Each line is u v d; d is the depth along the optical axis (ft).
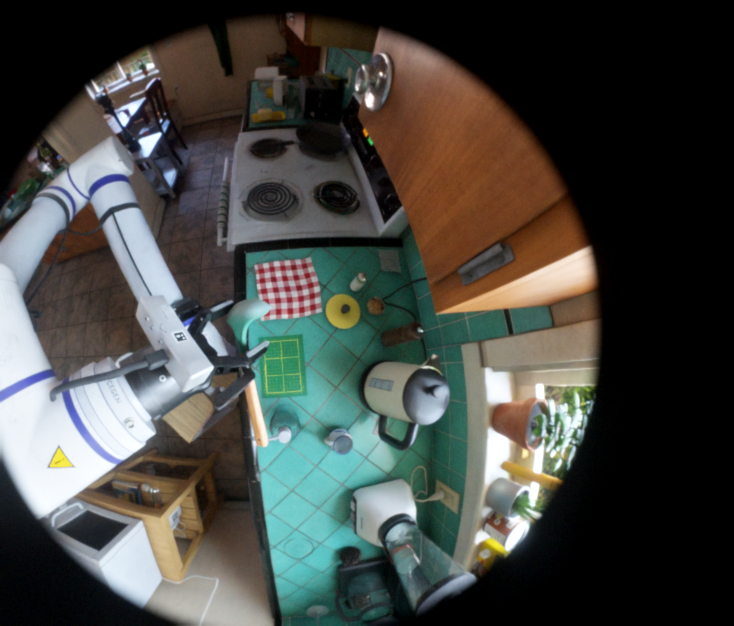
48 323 5.165
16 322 0.313
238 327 0.861
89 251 5.648
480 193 0.340
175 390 0.587
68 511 1.447
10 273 0.317
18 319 0.323
